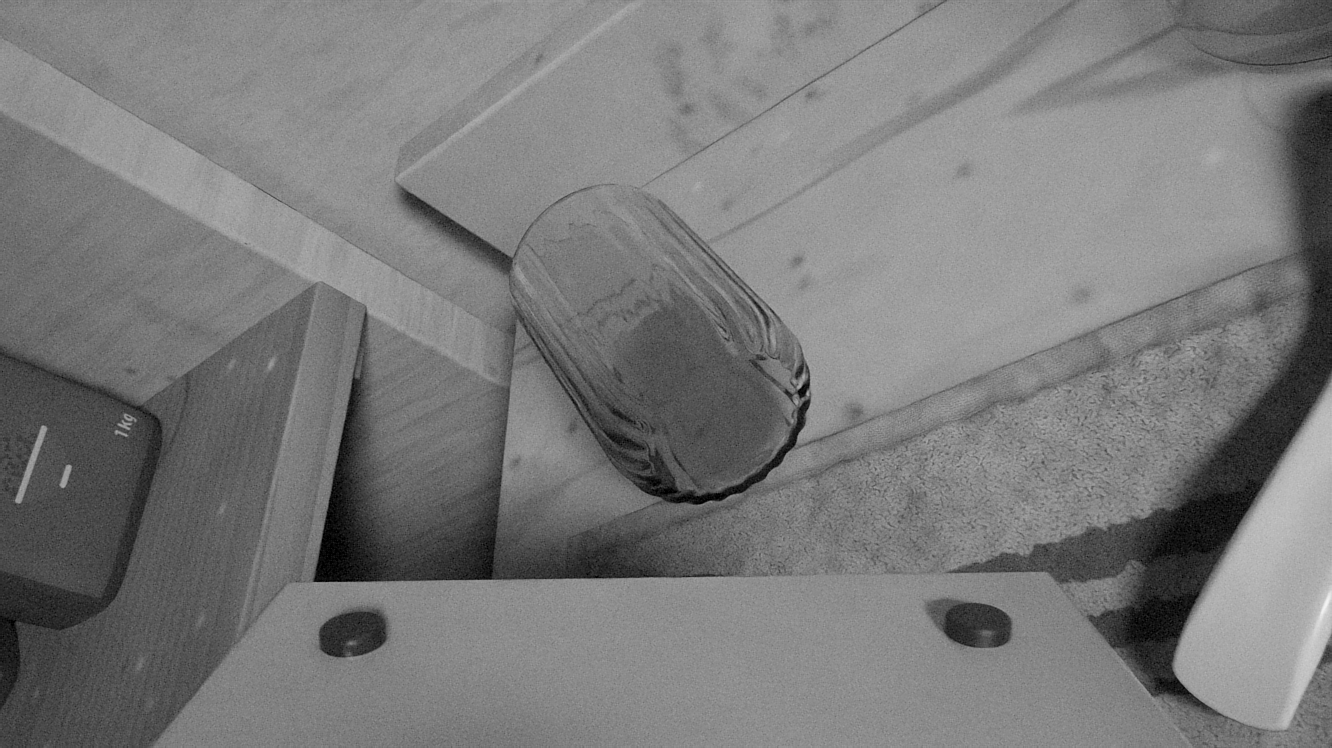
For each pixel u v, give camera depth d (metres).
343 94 0.439
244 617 0.386
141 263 0.463
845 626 0.102
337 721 0.087
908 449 0.295
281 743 0.084
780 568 0.307
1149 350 0.260
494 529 0.682
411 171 0.433
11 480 0.445
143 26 0.411
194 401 0.506
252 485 0.425
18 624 0.535
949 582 0.111
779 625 0.102
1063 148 0.308
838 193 0.362
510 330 0.575
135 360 0.524
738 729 0.085
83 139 0.411
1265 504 0.209
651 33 0.376
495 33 0.414
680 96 0.400
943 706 0.088
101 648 0.455
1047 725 0.085
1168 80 0.294
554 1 0.402
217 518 0.434
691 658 0.096
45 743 0.451
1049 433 0.269
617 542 0.357
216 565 0.416
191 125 0.453
